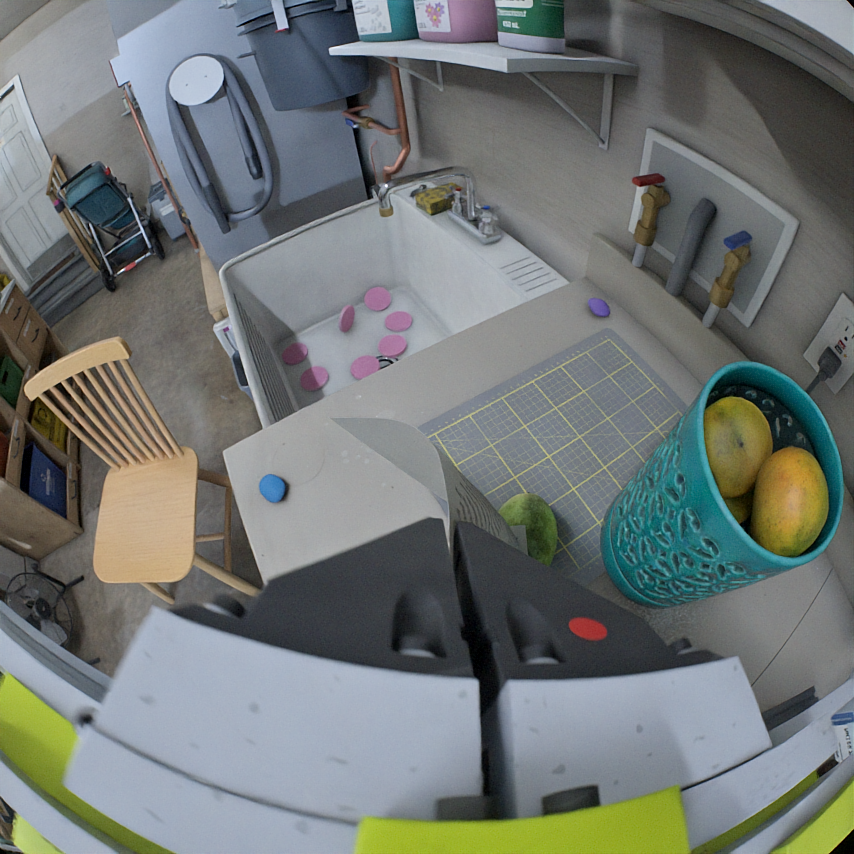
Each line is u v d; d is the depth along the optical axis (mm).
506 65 292
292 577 63
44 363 1795
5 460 1133
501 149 703
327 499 482
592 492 445
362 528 458
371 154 1229
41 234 2319
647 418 486
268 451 527
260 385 710
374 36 506
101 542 977
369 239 1044
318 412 552
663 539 273
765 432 231
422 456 225
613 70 325
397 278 1181
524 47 322
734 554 195
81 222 2341
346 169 1300
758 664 290
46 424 1514
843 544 295
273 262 957
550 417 504
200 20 612
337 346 1104
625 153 455
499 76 561
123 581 907
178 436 1713
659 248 493
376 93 994
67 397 1859
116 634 1210
